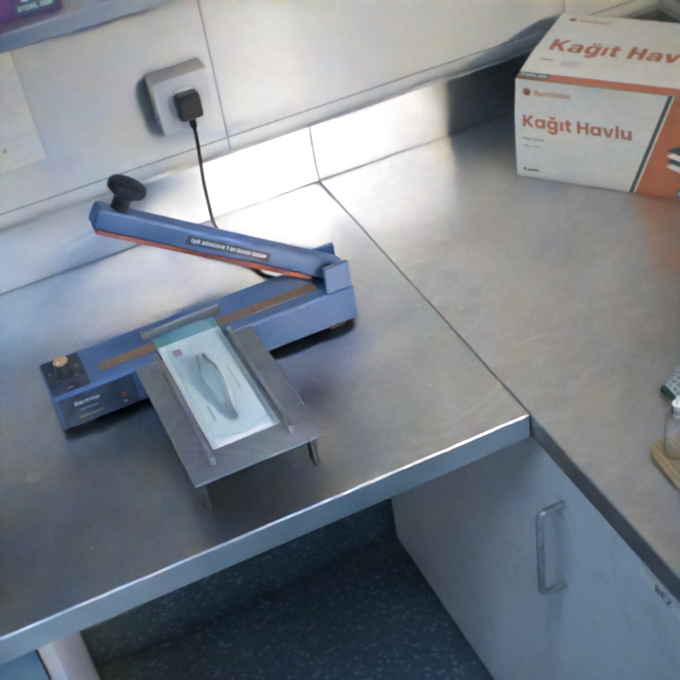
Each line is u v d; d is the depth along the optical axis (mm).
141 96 1751
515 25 1952
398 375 1552
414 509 2311
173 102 1731
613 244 1705
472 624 2226
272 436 1405
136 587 1348
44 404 1603
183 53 1741
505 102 2009
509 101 2012
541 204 1806
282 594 2450
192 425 1420
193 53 1747
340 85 1878
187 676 2326
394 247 1772
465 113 1988
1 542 1418
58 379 1539
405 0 1843
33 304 1784
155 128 1788
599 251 1697
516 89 1782
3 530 1433
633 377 1489
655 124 1707
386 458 1439
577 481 1405
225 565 1388
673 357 1507
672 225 1721
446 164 1929
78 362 1561
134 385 1548
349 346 1610
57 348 1693
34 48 1646
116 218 1424
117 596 1344
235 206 1902
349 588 2439
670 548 1278
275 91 1837
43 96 1689
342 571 2475
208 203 1844
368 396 1528
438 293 1673
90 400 1532
